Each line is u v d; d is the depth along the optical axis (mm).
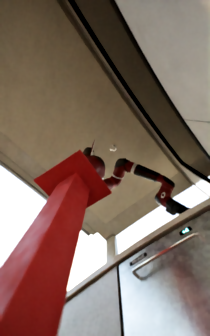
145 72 1518
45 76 1671
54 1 1498
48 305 282
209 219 759
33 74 1667
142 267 762
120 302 783
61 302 305
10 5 1511
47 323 269
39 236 353
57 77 1673
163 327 609
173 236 812
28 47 1598
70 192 532
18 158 1984
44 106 1766
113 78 1635
